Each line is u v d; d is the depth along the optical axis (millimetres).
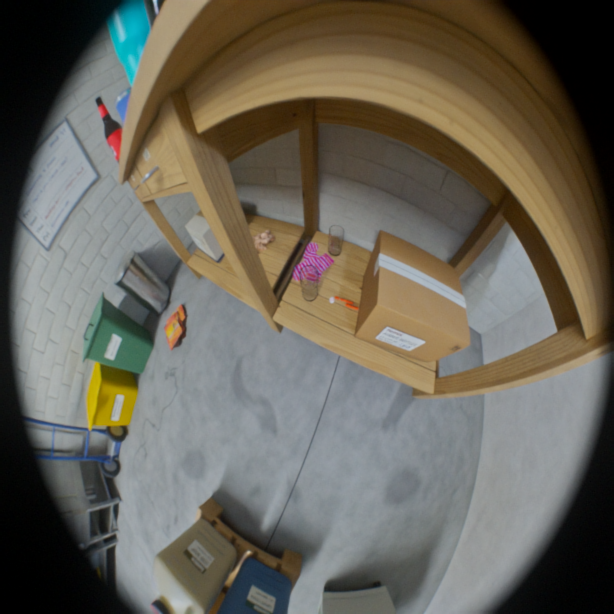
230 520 335
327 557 267
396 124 293
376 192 570
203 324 814
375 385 662
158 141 107
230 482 440
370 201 620
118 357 400
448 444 456
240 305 870
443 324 323
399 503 373
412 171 415
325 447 549
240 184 846
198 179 165
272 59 52
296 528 356
